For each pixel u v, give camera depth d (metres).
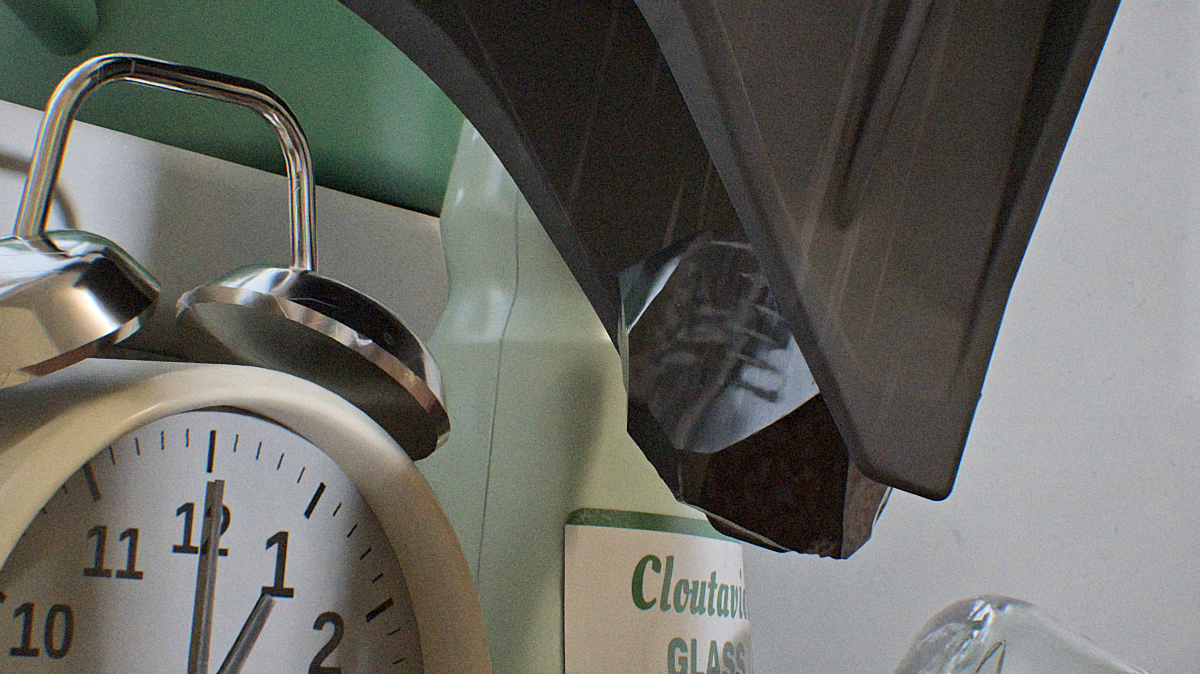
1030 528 0.564
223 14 0.571
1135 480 0.554
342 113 0.577
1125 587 0.553
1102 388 0.560
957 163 0.408
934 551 0.574
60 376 0.402
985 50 0.411
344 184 0.580
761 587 0.592
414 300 0.585
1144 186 0.560
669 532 0.511
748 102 0.394
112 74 0.408
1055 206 0.568
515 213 0.513
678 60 0.399
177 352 0.576
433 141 0.593
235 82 0.424
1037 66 0.412
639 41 0.465
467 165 0.522
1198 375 0.551
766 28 0.402
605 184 0.457
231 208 0.536
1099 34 0.401
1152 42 0.562
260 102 0.427
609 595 0.500
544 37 0.460
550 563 0.498
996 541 0.567
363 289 0.571
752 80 0.401
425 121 0.591
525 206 0.513
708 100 0.396
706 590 0.522
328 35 0.577
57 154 0.402
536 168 0.456
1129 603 0.552
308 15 0.575
